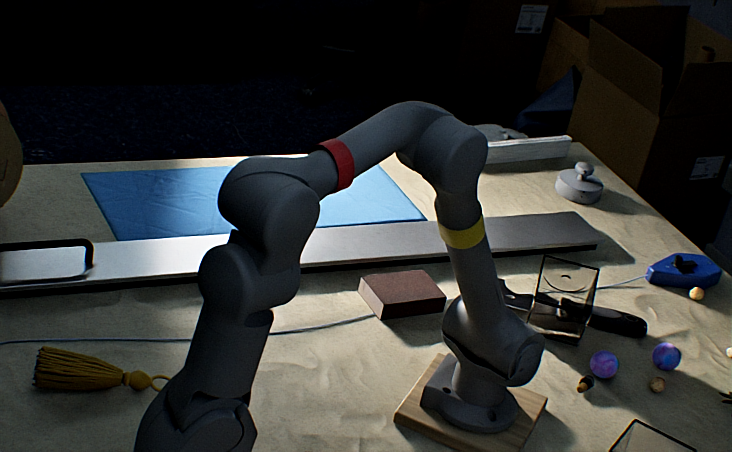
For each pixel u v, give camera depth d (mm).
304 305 1802
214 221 1937
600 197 2241
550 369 1781
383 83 4354
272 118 4166
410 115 1259
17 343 1620
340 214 2023
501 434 1614
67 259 1751
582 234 2076
